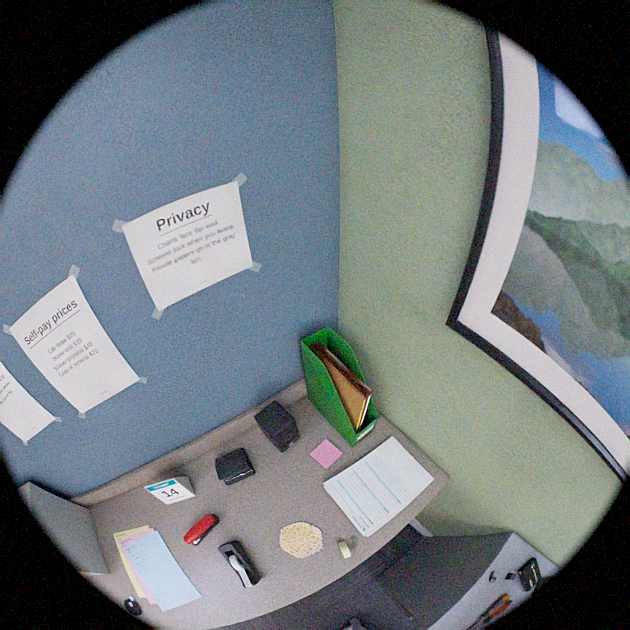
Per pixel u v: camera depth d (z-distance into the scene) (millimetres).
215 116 240
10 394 134
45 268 170
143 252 300
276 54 199
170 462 578
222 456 636
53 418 248
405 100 238
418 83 197
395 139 305
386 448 665
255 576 344
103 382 338
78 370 283
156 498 507
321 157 406
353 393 558
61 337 235
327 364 608
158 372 437
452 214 307
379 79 236
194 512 501
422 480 566
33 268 149
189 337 453
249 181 356
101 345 310
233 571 364
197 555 384
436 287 404
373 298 574
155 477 563
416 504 525
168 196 281
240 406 687
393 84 228
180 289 384
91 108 91
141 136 187
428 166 292
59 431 267
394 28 127
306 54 220
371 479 592
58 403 257
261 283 504
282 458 676
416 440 670
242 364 598
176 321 414
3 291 100
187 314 424
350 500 546
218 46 140
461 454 504
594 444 142
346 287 646
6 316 116
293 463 663
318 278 605
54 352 228
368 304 600
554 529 195
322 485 605
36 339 187
